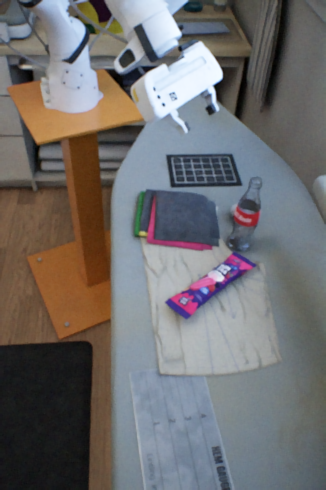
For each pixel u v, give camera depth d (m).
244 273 0.865
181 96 0.759
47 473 1.404
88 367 1.667
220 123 1.252
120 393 0.684
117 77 2.437
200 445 0.634
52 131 1.210
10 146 2.122
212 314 0.793
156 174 1.074
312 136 1.393
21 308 1.842
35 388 1.598
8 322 1.792
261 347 0.751
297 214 0.995
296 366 0.730
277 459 0.627
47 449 1.455
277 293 0.835
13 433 1.485
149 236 0.903
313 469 0.619
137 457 0.620
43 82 1.302
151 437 0.638
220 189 1.045
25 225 2.184
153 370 0.711
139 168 1.088
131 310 0.792
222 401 0.682
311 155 1.404
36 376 1.630
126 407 0.669
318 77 1.339
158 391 0.687
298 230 0.959
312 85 1.382
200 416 0.663
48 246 2.093
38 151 2.310
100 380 1.637
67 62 1.185
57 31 1.121
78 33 1.145
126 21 0.729
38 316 1.818
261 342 0.758
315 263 0.893
